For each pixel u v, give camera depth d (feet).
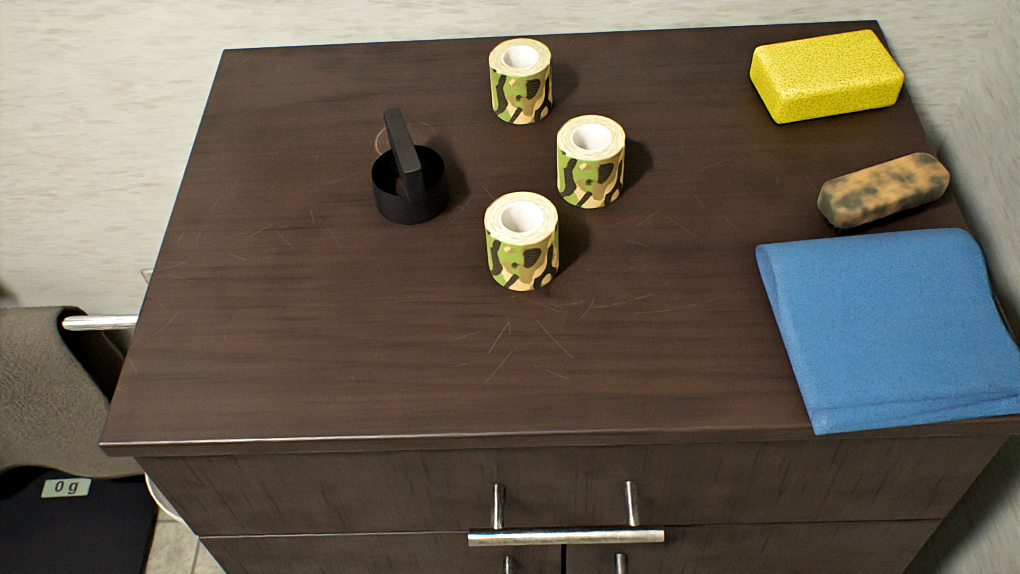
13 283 3.752
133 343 2.075
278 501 2.212
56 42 2.808
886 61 2.387
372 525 2.324
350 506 2.235
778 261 2.010
